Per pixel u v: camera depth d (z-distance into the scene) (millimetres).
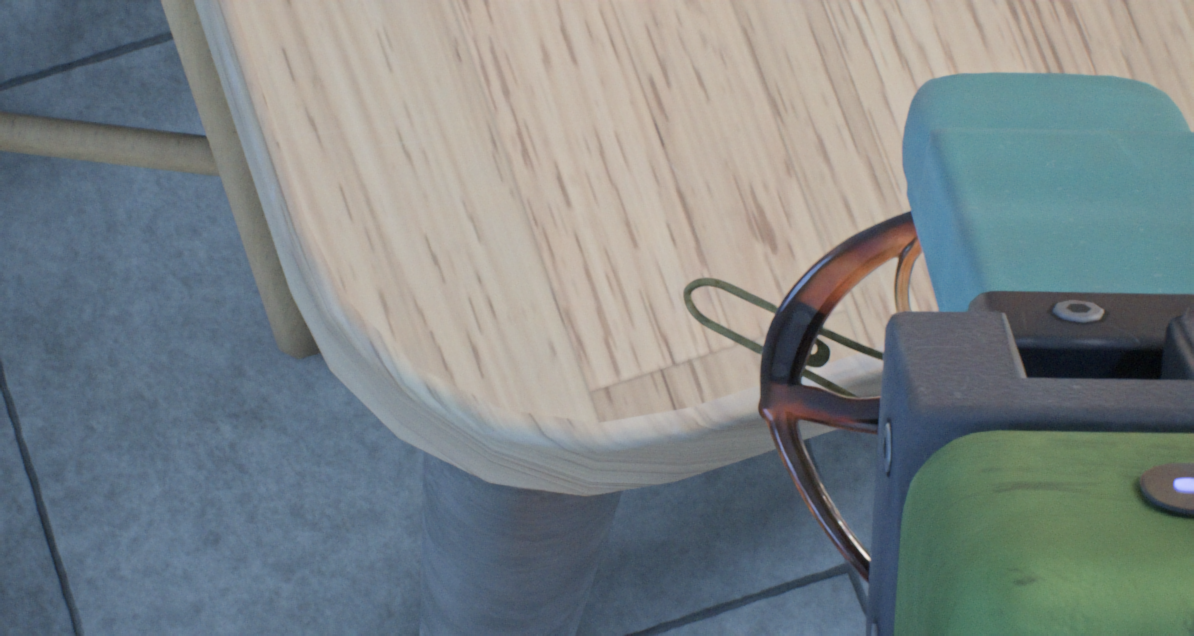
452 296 488
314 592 1392
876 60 501
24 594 1385
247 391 1413
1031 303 262
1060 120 318
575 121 496
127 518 1396
